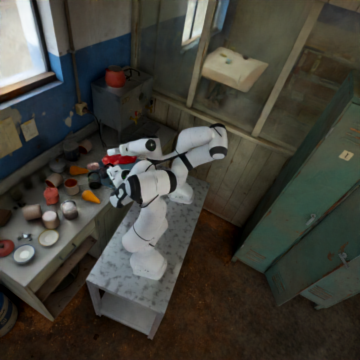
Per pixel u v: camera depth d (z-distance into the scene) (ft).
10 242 4.221
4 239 4.286
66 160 5.765
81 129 6.155
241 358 6.124
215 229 8.572
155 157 4.698
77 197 5.131
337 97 4.574
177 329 6.303
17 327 5.750
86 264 6.610
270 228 6.110
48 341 5.677
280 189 5.537
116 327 6.097
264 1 12.203
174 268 4.847
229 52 12.286
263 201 7.110
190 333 6.294
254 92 15.131
